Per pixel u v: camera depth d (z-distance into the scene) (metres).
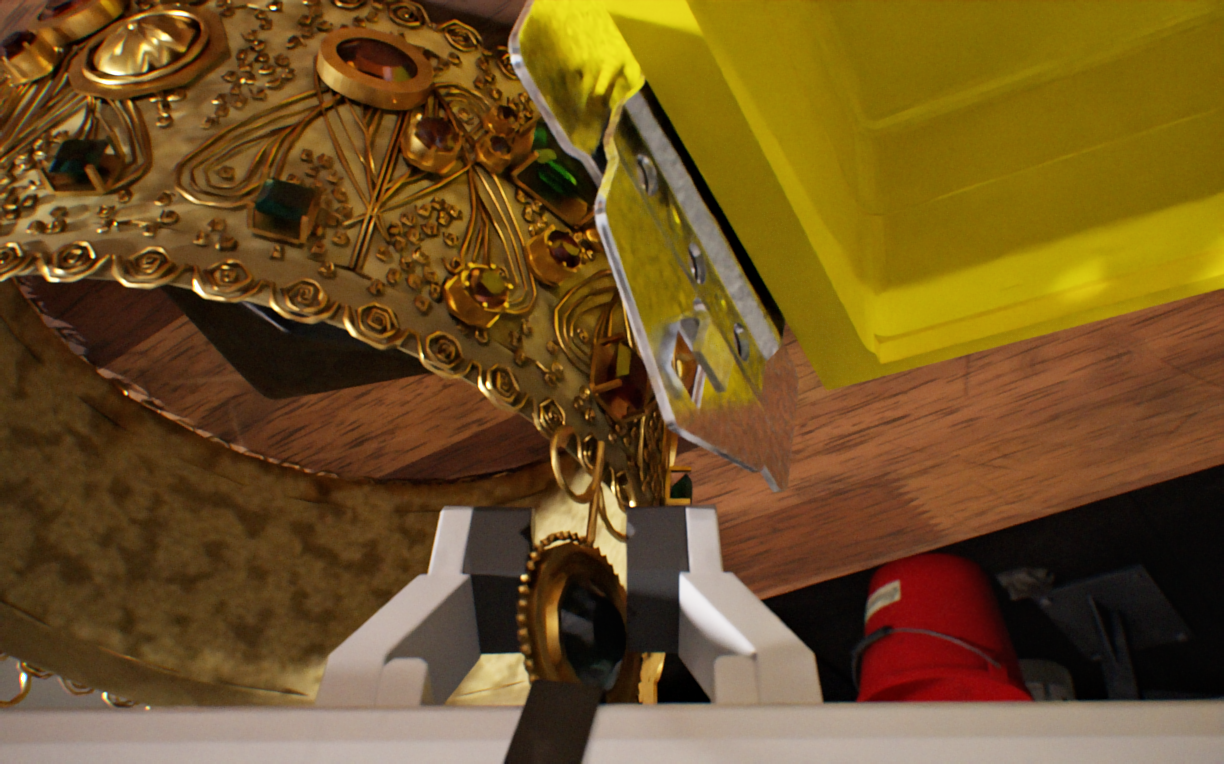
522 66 0.142
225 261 0.170
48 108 0.198
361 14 0.218
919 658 1.766
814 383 0.307
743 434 0.170
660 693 2.435
